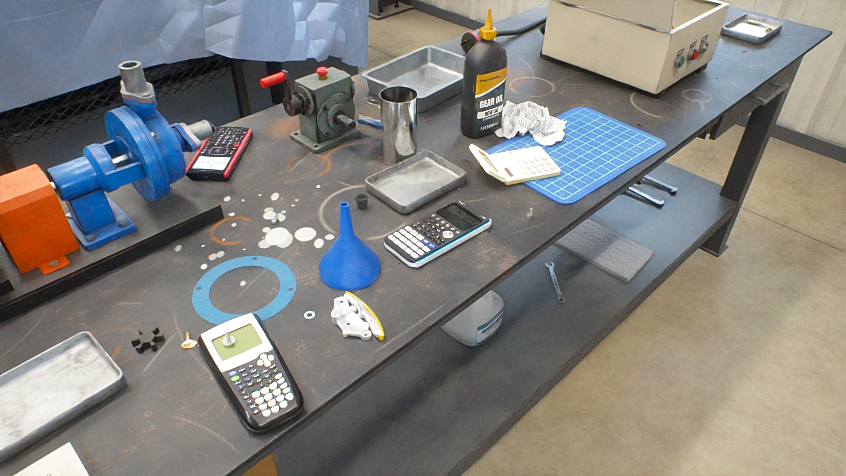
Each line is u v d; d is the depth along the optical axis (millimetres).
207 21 2446
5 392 818
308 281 996
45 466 719
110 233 1025
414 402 1541
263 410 781
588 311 1791
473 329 1636
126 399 816
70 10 2165
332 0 2984
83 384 829
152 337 885
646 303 2169
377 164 1271
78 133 2599
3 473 733
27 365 836
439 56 1626
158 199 1119
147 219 1072
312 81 1269
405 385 1581
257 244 1068
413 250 1030
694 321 2103
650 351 1998
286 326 919
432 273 1012
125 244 1019
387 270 1017
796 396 1864
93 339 866
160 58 2465
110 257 1000
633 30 1455
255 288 982
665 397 1858
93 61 2306
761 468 1678
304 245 1066
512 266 1030
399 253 1026
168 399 816
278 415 776
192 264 1026
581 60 1593
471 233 1075
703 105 1487
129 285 986
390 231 1098
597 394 1865
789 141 3038
